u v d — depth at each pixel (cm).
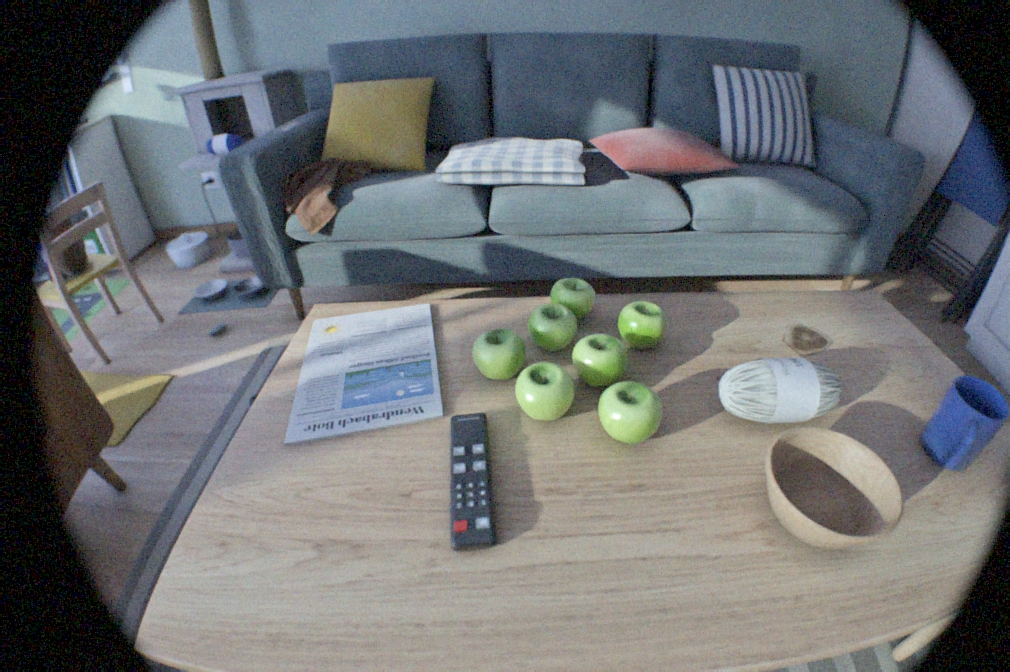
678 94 156.1
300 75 175.3
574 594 38.9
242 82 148.6
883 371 62.4
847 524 41.9
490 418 56.4
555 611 37.7
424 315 74.6
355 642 35.3
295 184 127.3
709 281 171.1
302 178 130.8
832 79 181.9
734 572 39.9
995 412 44.7
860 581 38.1
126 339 145.0
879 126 194.4
